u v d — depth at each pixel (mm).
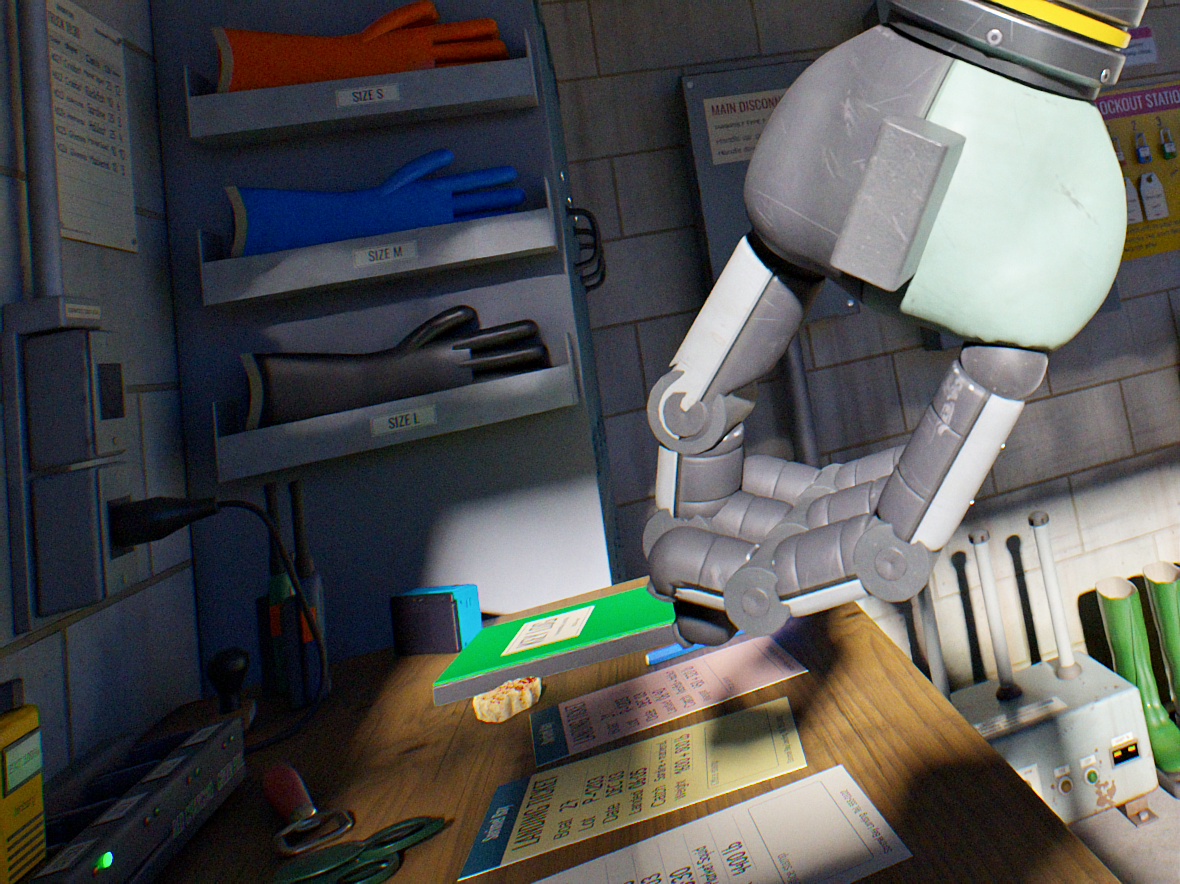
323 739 953
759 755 712
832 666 864
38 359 968
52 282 1007
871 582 243
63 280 1019
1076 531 2878
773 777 676
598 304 2640
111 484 985
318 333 1381
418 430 1320
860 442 2758
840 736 719
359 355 1334
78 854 637
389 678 1117
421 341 1353
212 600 1289
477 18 1521
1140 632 2591
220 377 1339
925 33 243
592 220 1738
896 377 2821
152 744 859
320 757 904
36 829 645
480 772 791
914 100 237
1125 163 3113
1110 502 2923
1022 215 236
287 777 788
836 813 607
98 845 649
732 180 2633
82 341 981
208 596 1288
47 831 712
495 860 638
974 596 2762
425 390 1339
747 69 2703
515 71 1443
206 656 1276
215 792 814
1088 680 2463
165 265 1340
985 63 238
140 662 1130
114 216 1208
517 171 1494
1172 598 2637
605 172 2711
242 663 1041
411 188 1387
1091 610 2845
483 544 1386
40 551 940
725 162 2636
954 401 238
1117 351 3022
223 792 827
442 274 1438
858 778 649
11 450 943
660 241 2716
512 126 1505
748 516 276
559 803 702
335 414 1297
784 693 824
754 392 288
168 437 1277
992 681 2579
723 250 2591
